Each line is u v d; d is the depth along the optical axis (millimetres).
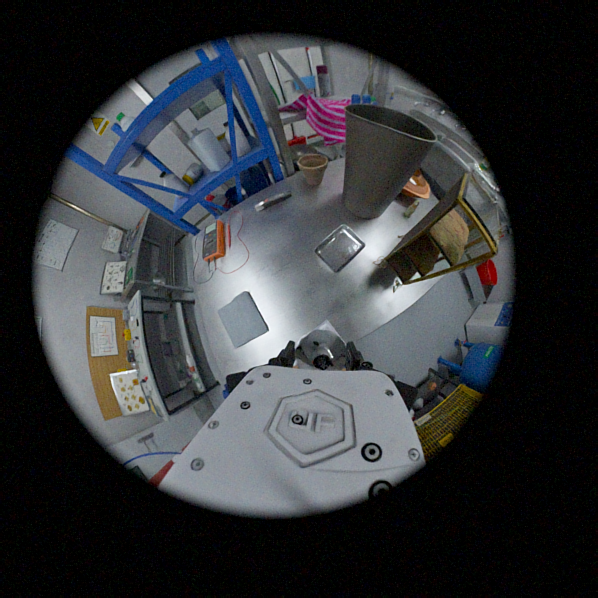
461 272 502
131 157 193
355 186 247
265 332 346
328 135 305
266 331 348
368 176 185
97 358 362
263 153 355
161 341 1133
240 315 380
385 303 270
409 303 242
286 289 369
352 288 311
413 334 691
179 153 825
